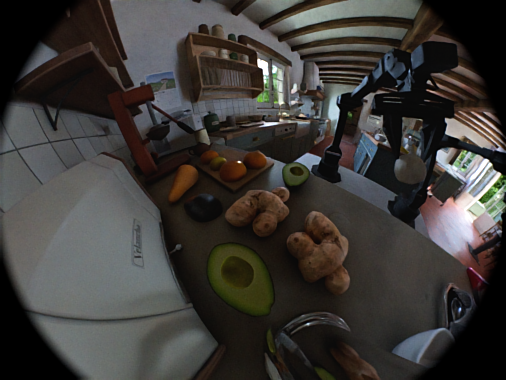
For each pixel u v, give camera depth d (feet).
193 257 0.434
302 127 5.066
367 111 7.364
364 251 0.325
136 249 0.201
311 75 5.364
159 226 0.472
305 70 5.381
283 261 0.403
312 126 6.579
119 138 1.150
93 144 0.453
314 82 5.538
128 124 0.639
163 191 0.905
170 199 0.697
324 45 2.291
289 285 0.315
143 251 0.228
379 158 2.385
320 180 0.822
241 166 0.818
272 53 3.200
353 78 5.210
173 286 0.235
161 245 0.369
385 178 2.424
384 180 2.486
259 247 0.472
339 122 1.148
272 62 3.871
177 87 2.136
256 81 3.506
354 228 0.441
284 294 0.289
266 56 3.425
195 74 1.943
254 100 4.457
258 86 3.634
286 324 0.184
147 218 0.389
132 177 0.407
